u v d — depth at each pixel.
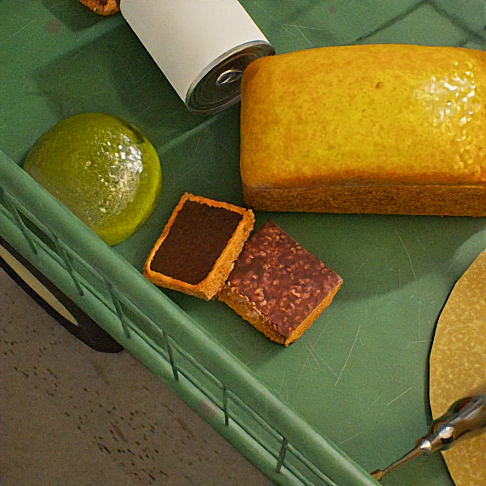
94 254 0.597
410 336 0.794
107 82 0.866
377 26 0.881
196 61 0.789
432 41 0.876
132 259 0.815
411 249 0.816
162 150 0.845
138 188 0.804
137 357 0.777
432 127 0.734
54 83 0.866
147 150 0.819
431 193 0.773
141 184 0.805
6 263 1.072
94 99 0.861
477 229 0.822
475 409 0.701
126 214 0.801
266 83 0.767
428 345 0.791
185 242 0.786
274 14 0.886
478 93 0.752
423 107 0.735
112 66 0.870
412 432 0.770
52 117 0.855
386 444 0.767
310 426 0.567
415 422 0.772
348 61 0.753
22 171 0.619
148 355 0.773
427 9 0.887
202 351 0.579
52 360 1.066
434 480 0.759
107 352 0.984
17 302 1.086
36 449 1.036
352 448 0.766
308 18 0.884
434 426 0.680
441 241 0.818
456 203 0.794
